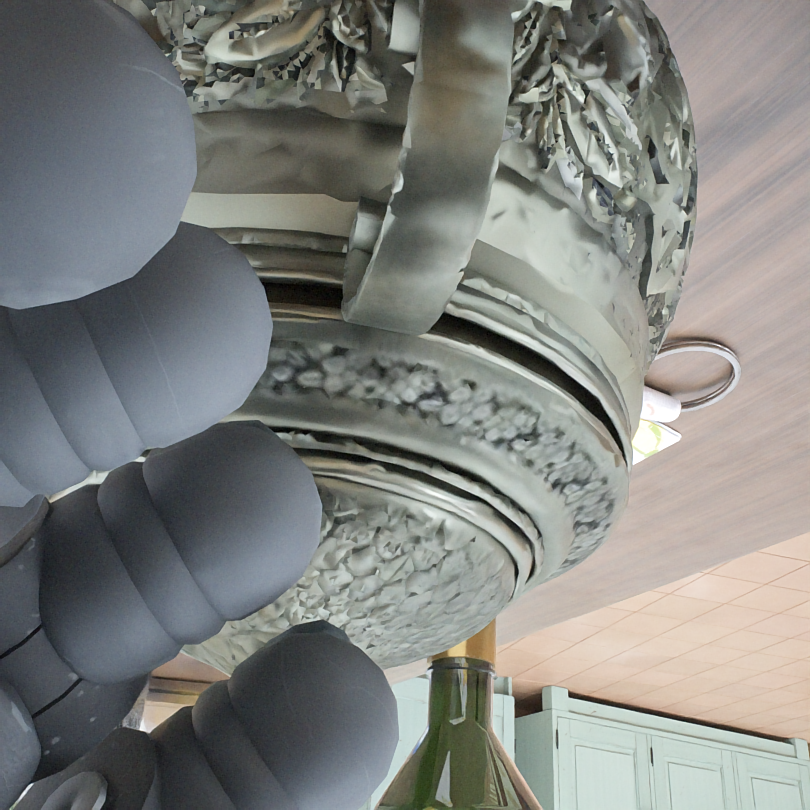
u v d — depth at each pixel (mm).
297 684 65
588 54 101
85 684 61
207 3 92
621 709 3987
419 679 3519
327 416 88
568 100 98
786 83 162
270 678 66
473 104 63
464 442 92
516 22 96
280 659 67
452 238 65
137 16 93
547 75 97
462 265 67
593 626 3104
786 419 262
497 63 64
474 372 88
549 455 97
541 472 99
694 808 3957
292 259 86
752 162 178
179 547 60
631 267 110
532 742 3838
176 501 60
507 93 63
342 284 85
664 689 3791
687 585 2702
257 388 87
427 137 62
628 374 109
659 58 111
